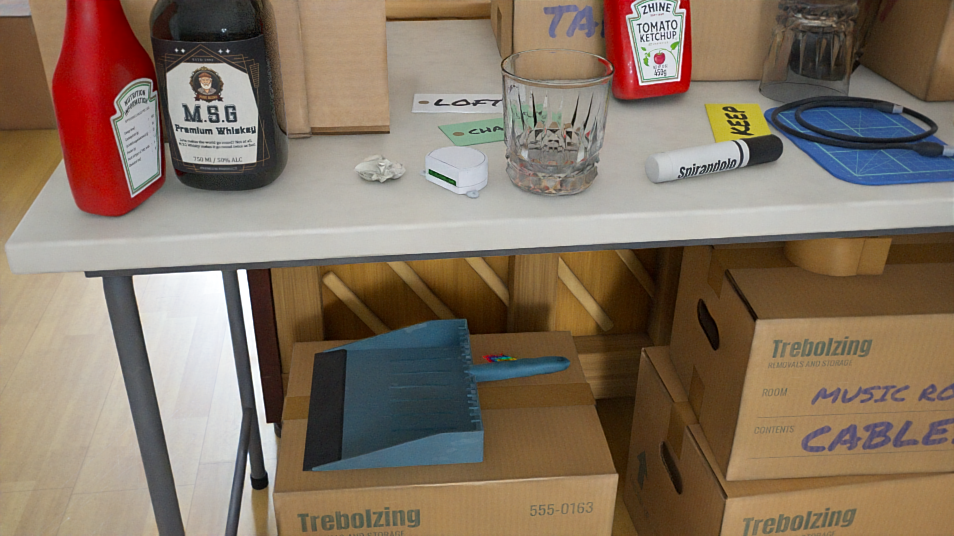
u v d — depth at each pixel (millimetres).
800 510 1078
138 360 742
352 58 787
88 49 624
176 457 1538
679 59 890
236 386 1709
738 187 740
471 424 1153
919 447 1066
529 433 1145
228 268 709
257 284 1390
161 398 1676
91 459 1533
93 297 1977
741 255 1076
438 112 883
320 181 743
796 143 817
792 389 1008
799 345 978
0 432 1591
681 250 1458
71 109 632
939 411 1040
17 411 1640
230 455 1544
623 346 1558
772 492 1059
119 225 672
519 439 1135
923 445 1065
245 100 681
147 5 745
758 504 1061
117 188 666
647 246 748
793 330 967
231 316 1308
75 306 1945
